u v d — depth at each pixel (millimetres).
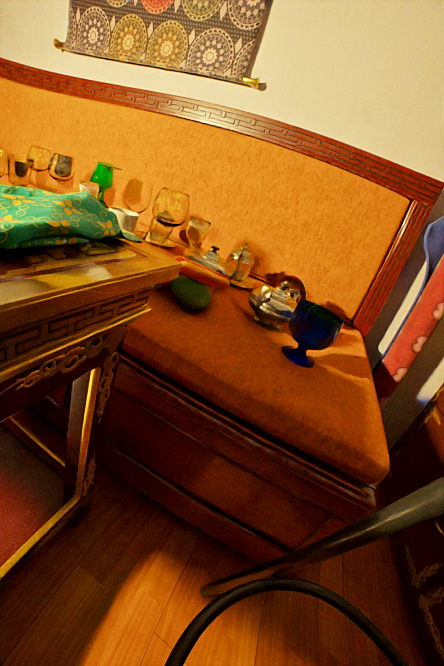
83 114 1220
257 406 471
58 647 409
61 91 1256
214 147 1050
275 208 1032
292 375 561
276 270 1094
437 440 783
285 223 1034
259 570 374
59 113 1269
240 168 1037
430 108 835
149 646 439
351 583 634
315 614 555
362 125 925
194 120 1068
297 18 904
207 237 1162
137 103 1127
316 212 982
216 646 465
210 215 1131
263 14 920
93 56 1236
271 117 1037
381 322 1090
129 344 527
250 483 526
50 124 1306
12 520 438
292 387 522
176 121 1076
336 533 276
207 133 1045
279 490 506
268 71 988
